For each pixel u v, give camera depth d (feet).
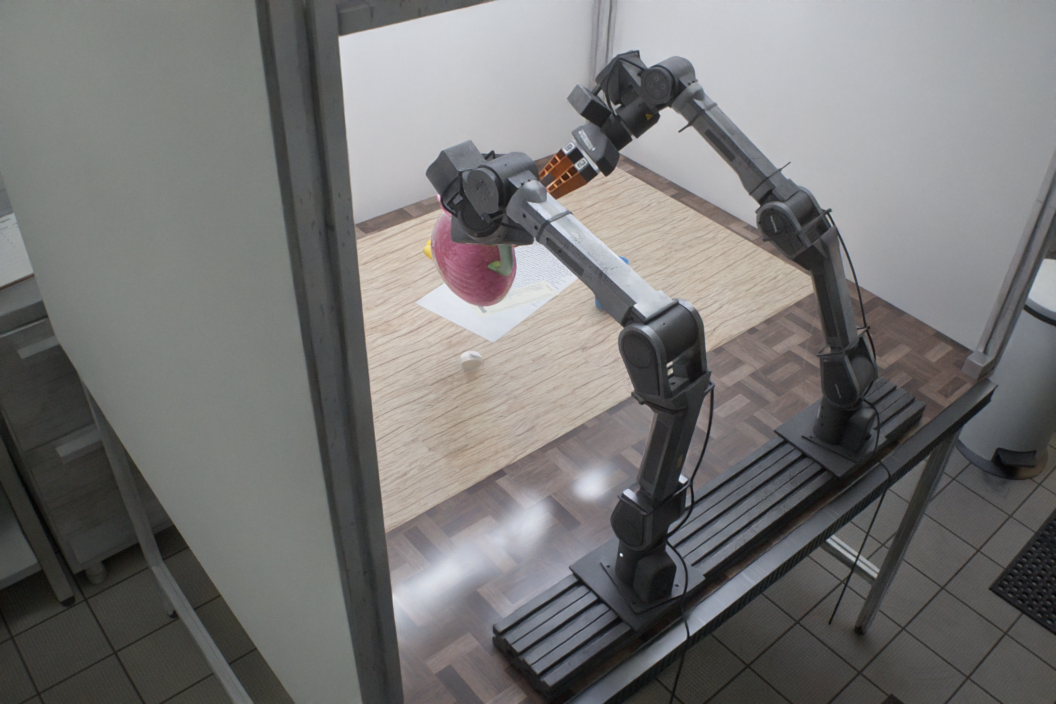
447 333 5.836
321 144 1.716
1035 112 4.966
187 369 2.901
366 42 6.083
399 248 6.580
